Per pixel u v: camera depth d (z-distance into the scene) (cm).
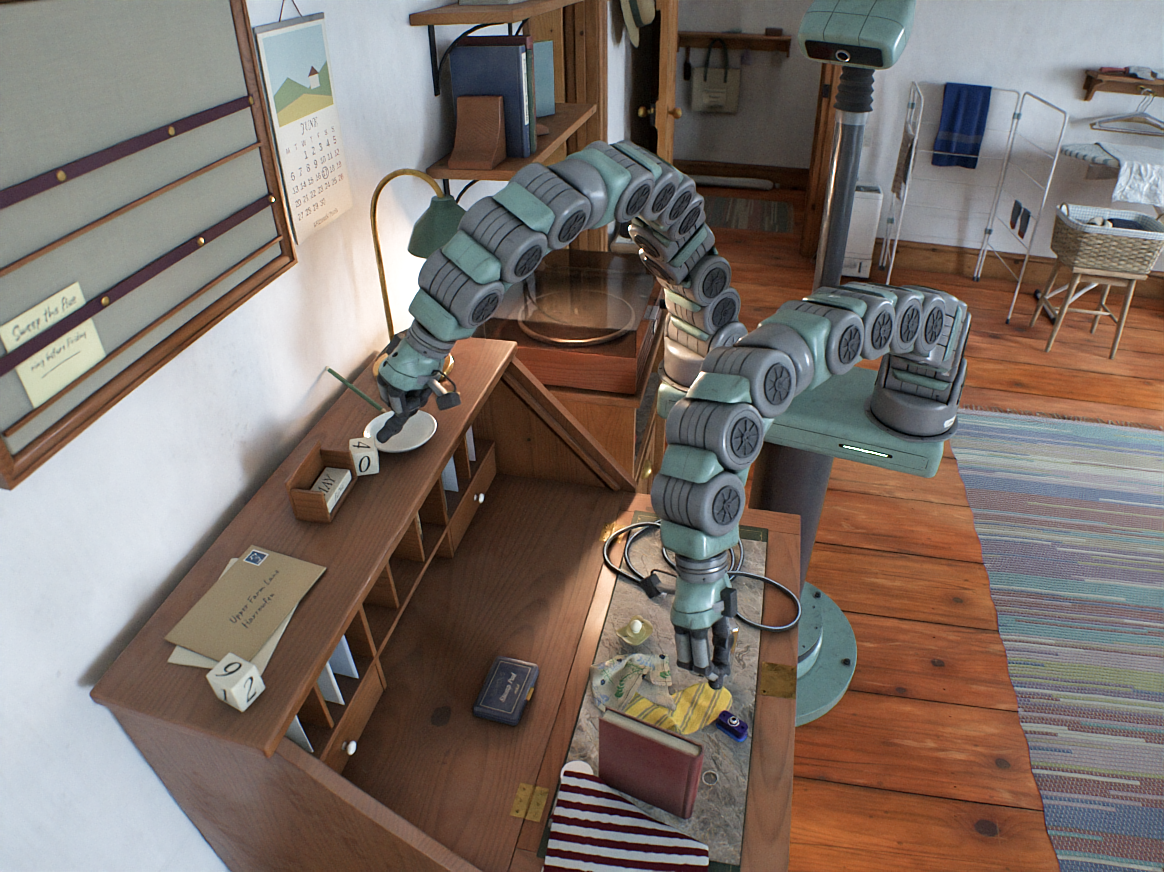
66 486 70.7
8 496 64.0
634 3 280.5
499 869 84.4
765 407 81.7
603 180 94.1
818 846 156.7
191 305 84.1
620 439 171.3
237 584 84.5
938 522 242.5
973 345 341.8
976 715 181.7
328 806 74.5
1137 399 301.9
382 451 104.4
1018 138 361.7
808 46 116.9
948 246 403.7
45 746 70.1
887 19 108.4
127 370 75.5
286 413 109.2
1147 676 186.9
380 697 104.8
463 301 86.3
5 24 55.5
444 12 125.6
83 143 65.3
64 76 61.9
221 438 94.9
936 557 229.4
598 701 103.1
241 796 79.9
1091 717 177.9
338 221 115.9
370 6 113.9
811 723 183.1
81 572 73.6
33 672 68.2
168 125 74.9
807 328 85.8
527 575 124.4
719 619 84.9
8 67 56.5
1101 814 156.7
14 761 66.4
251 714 70.7
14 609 65.6
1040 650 196.6
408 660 110.3
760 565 124.6
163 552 86.1
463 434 111.4
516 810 90.6
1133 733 173.1
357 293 125.2
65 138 63.2
